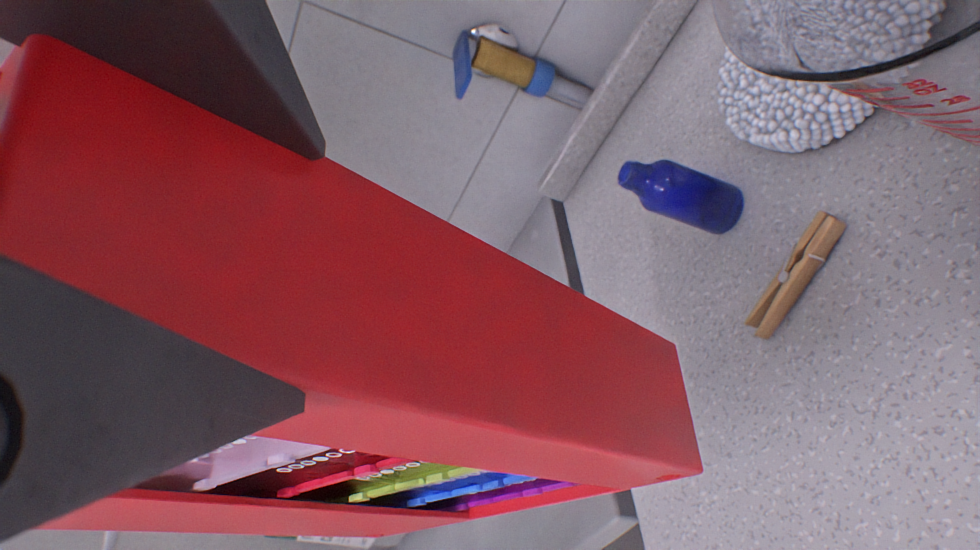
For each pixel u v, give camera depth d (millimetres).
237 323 70
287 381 73
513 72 555
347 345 81
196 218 70
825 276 326
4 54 351
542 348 117
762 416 341
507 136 634
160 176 69
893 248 295
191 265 68
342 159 639
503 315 111
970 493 241
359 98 593
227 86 72
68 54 65
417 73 579
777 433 329
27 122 60
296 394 74
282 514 158
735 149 416
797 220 352
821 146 350
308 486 144
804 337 329
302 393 75
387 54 564
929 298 273
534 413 108
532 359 113
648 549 397
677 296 434
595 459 128
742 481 342
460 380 96
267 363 71
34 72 62
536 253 666
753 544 325
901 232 293
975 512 238
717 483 358
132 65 69
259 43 70
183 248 68
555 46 570
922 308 275
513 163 657
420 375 90
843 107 314
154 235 66
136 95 70
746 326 368
